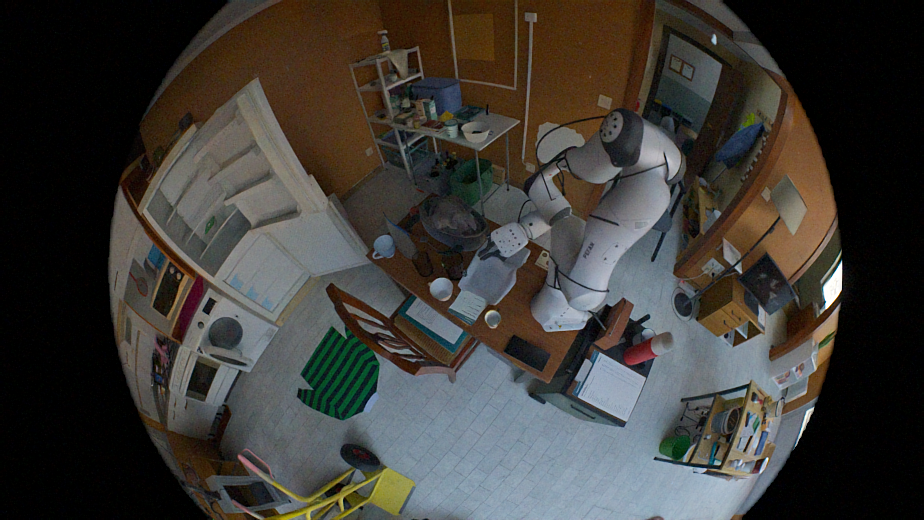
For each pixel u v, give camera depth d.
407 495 1.021
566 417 1.267
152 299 0.403
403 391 1.403
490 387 1.404
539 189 0.709
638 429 1.142
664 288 1.649
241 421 1.130
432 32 1.251
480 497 1.024
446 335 1.124
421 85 1.499
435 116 1.614
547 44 0.994
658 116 3.122
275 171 0.755
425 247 1.033
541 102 1.401
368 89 1.557
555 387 0.955
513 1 0.793
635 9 0.449
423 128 1.541
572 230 0.565
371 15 1.121
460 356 1.105
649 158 0.325
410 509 0.963
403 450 1.199
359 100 1.757
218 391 1.052
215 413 0.972
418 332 1.142
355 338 1.584
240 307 1.184
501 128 1.542
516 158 1.975
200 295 0.850
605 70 0.938
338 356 1.513
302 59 1.009
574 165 0.546
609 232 0.421
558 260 0.572
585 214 1.961
